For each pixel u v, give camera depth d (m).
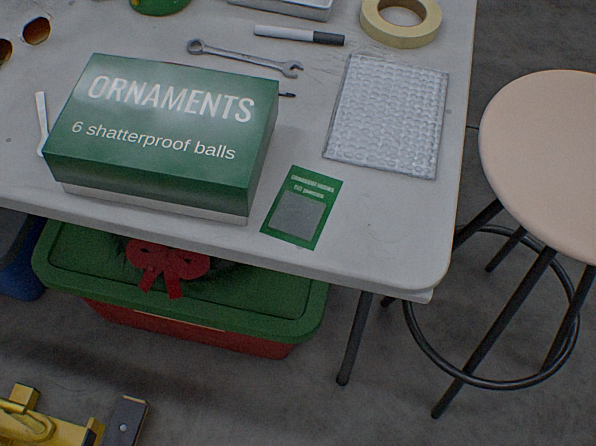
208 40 0.921
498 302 1.521
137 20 0.943
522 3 2.122
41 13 0.951
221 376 1.411
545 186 0.805
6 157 0.802
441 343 1.463
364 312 1.221
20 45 0.912
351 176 0.798
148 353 1.434
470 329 1.483
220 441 1.335
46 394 1.376
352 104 0.853
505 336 1.475
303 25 0.943
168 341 1.451
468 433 1.353
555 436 1.350
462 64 0.910
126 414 1.304
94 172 0.713
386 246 0.746
